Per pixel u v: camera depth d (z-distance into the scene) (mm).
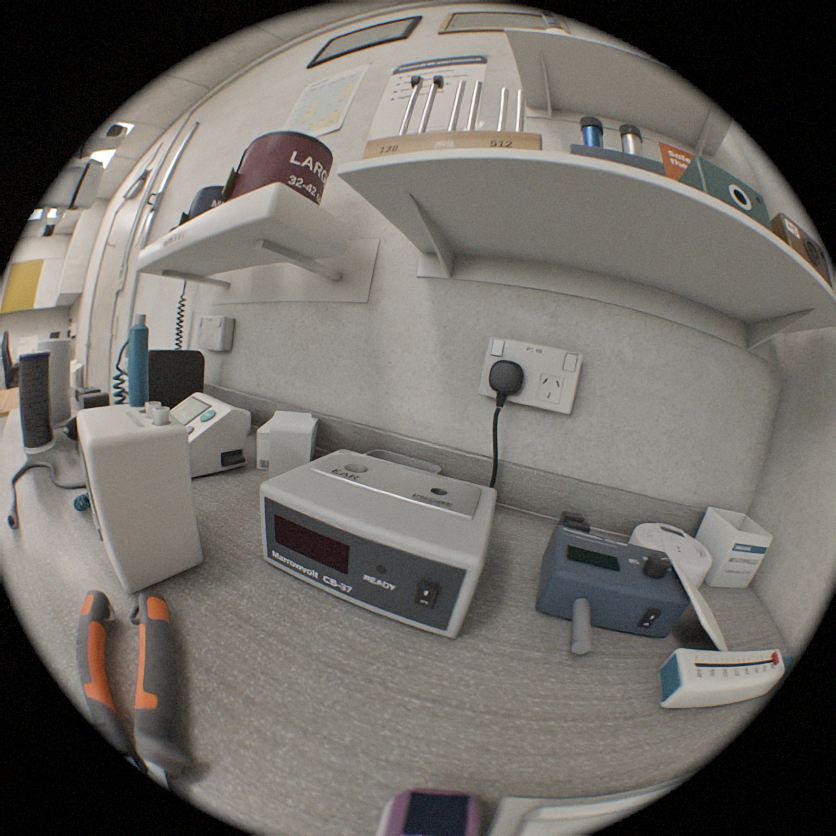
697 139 160
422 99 336
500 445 403
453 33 248
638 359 319
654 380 314
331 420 475
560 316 348
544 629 183
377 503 196
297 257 352
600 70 131
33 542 90
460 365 406
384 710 113
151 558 139
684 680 90
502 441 401
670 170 192
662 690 103
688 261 193
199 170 588
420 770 78
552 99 242
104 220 1295
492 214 245
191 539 169
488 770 78
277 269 495
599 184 148
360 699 117
